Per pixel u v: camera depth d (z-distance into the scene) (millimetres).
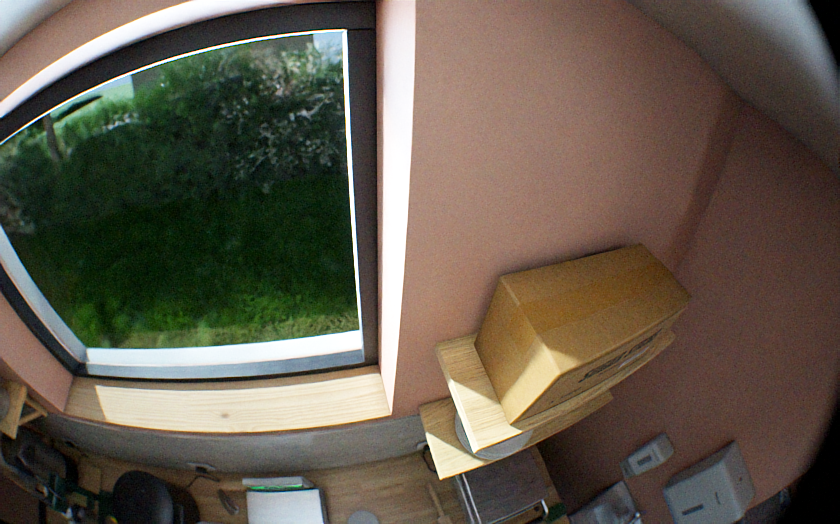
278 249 3464
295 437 672
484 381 433
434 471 971
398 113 303
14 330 401
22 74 115
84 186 3658
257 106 3939
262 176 4532
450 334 498
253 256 3324
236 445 674
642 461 619
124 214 4239
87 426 557
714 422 403
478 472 832
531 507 723
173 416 626
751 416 254
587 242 439
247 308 2748
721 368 439
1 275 368
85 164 3554
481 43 228
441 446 591
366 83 379
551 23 219
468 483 803
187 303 2774
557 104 277
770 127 239
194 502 748
